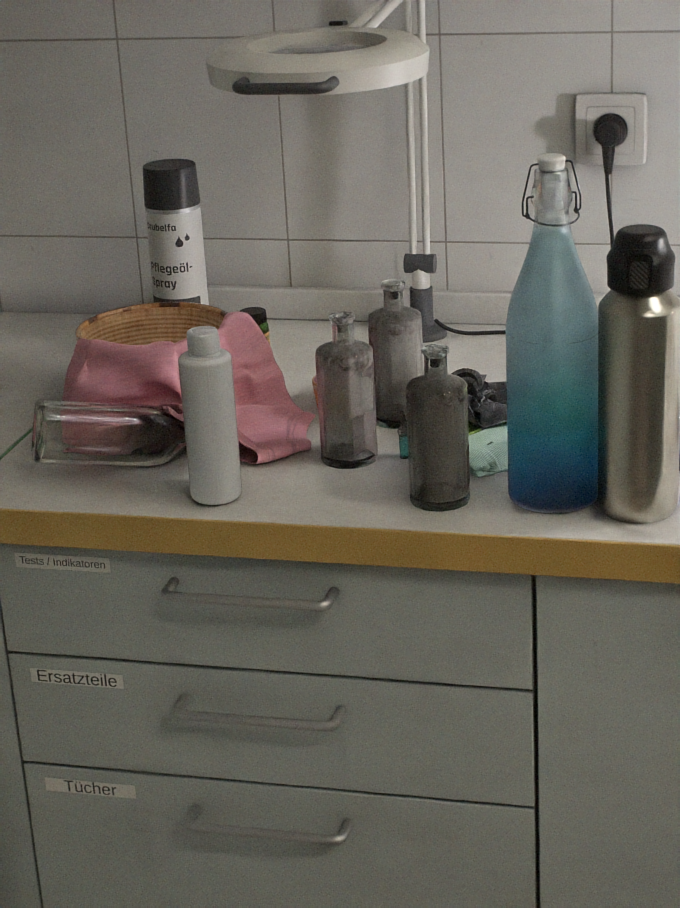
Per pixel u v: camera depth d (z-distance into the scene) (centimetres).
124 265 224.4
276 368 190.3
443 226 212.5
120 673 175.2
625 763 165.4
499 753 168.3
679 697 161.5
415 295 208.8
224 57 155.2
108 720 177.7
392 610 165.1
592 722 164.6
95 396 183.1
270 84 147.8
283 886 180.4
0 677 178.9
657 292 150.3
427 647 165.7
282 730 173.2
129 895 185.6
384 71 151.9
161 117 215.7
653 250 149.2
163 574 169.6
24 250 227.0
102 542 167.3
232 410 164.0
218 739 175.4
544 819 169.9
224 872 181.5
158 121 216.0
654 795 166.0
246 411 185.7
